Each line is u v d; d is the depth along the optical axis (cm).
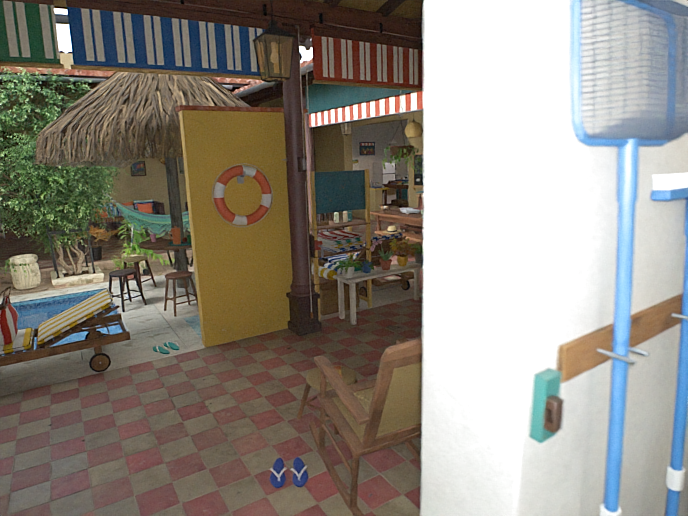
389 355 179.3
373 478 249.2
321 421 252.0
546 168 79.5
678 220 113.3
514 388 89.1
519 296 85.2
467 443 102.6
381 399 193.7
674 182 100.1
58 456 273.1
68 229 762.7
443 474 111.3
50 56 307.2
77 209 732.5
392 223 1231.6
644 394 119.2
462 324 98.9
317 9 415.4
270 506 230.4
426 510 119.3
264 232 449.3
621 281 92.4
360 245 523.3
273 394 344.2
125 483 248.9
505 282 87.5
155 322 509.7
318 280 494.7
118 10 323.7
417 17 486.4
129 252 794.2
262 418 311.9
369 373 373.8
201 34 358.9
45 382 370.4
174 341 453.0
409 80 477.1
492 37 82.0
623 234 90.7
